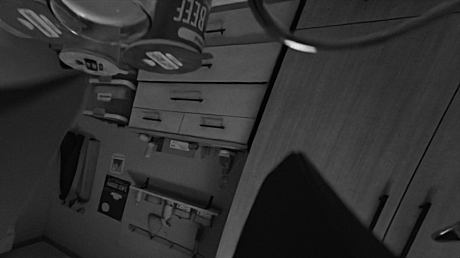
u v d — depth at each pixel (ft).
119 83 5.849
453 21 3.191
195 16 0.889
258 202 0.256
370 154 3.516
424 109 3.289
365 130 3.539
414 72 3.331
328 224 0.171
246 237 0.249
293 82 3.935
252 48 4.528
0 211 0.246
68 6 0.588
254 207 0.259
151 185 7.243
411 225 3.349
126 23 0.607
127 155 7.692
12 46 6.794
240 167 5.972
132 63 1.127
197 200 6.520
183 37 0.884
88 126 8.574
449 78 3.198
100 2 0.553
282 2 4.420
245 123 4.685
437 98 3.240
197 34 0.906
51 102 0.234
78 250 8.904
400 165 3.386
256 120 4.756
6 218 0.266
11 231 7.668
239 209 4.327
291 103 3.945
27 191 0.280
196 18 0.892
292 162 0.235
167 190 6.970
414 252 3.344
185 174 6.683
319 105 3.777
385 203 3.455
